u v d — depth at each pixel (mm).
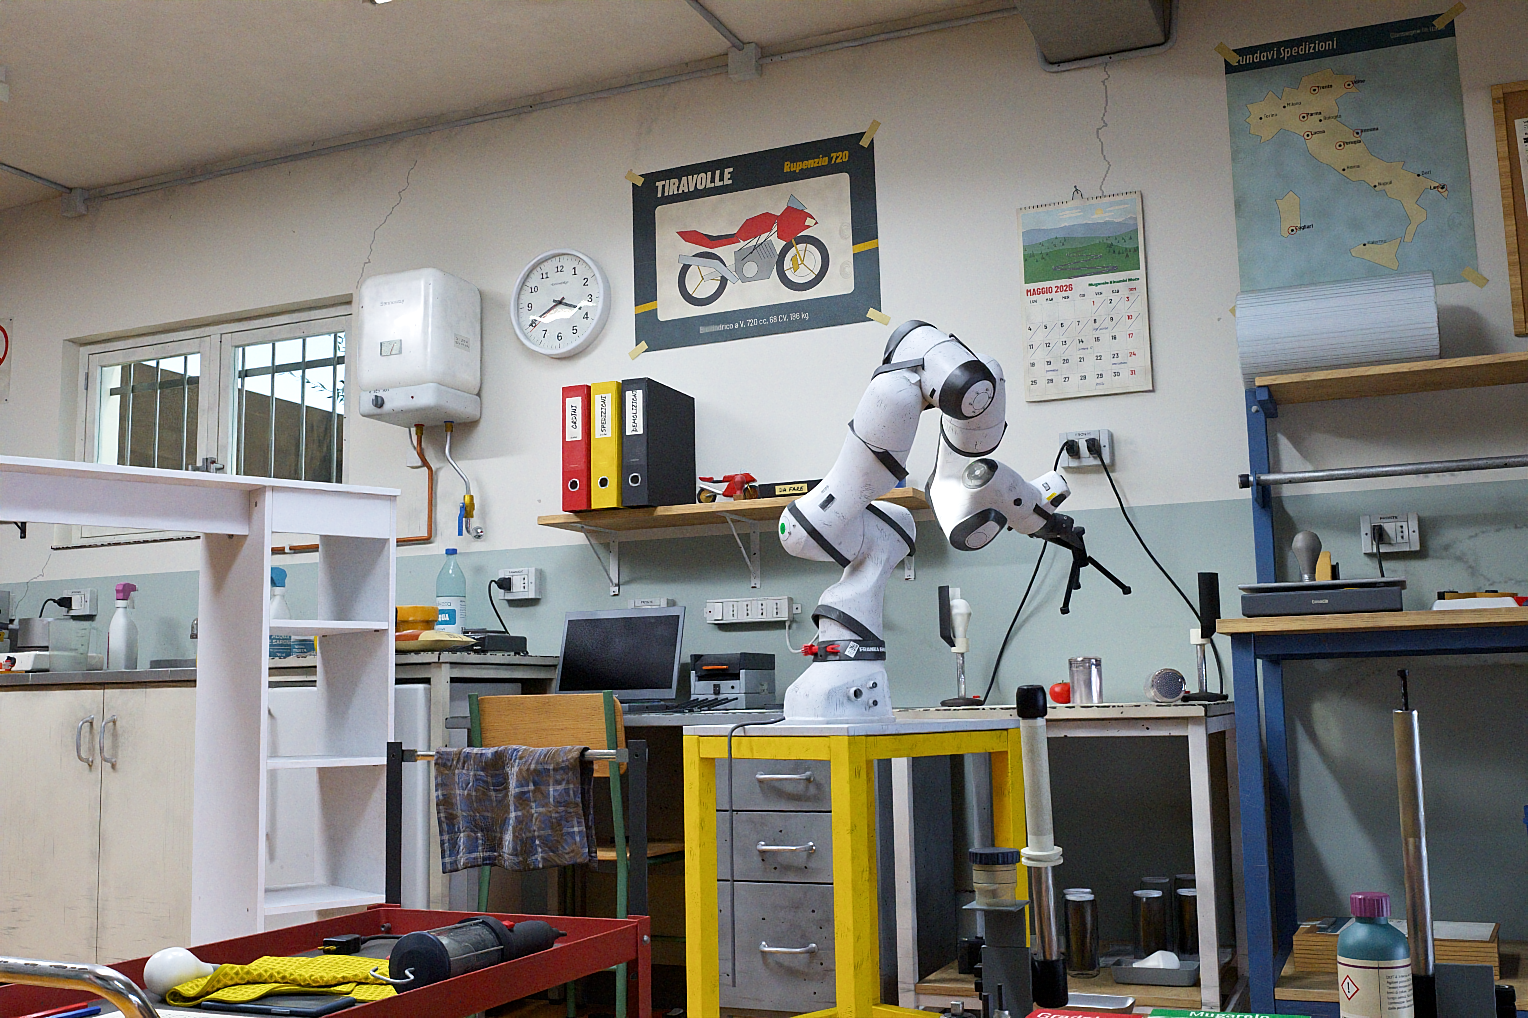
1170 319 3456
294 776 3588
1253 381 3203
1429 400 3212
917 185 3746
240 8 3670
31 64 3950
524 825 1992
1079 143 3590
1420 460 3206
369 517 3274
